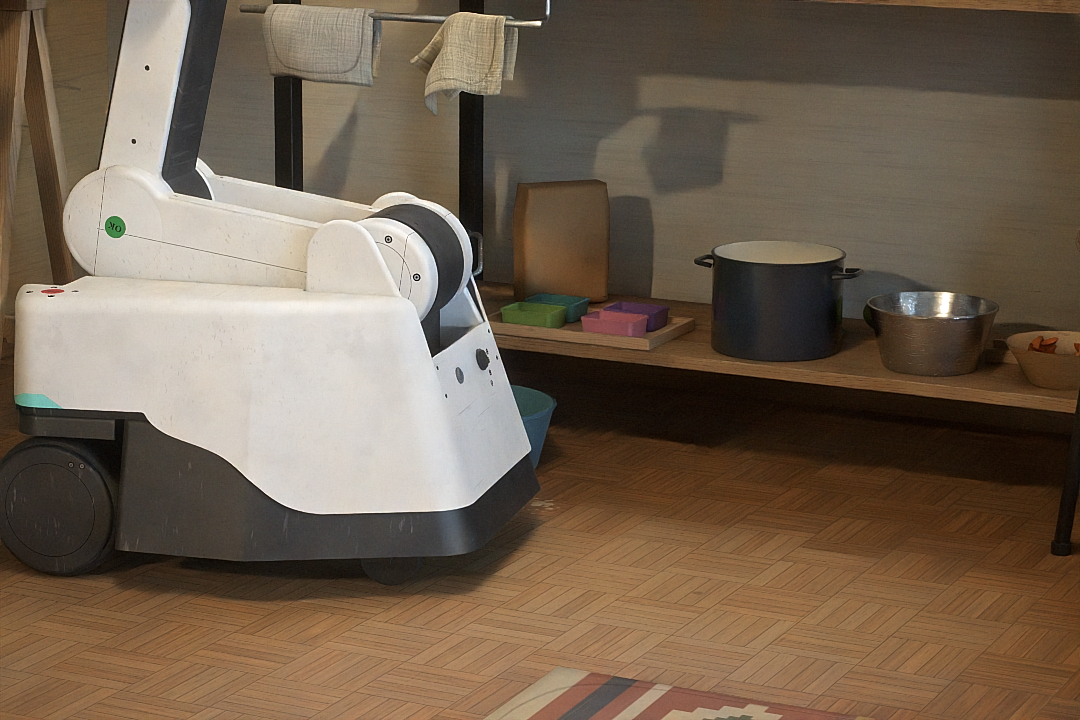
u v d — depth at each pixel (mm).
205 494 3417
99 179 3554
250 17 4879
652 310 4283
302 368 3408
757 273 4027
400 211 3554
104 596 3457
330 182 4870
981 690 3130
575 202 4413
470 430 3523
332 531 3417
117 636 3300
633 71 4560
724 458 4163
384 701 3079
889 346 3976
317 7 3949
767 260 4215
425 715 3035
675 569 3590
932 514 3862
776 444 4251
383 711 3047
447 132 4742
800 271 4022
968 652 3264
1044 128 4260
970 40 4287
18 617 3370
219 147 4962
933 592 3499
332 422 3412
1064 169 4258
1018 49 4255
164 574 3552
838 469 4104
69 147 4957
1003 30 4260
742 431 4332
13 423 4349
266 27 3976
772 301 4030
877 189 4404
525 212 4394
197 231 3533
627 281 4640
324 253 3464
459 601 3447
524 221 4397
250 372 3401
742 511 3870
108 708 3050
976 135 4312
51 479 3491
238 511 3407
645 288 4627
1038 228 4296
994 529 3788
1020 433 4332
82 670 3176
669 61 4526
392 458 3421
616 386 4637
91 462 3481
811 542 3719
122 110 3562
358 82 3939
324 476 3411
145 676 3157
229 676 3159
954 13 4290
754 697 3101
